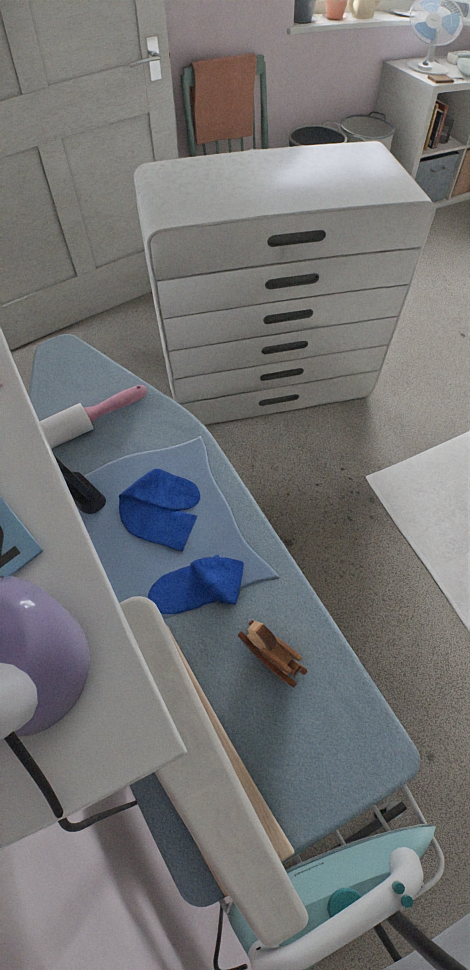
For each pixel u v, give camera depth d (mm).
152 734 301
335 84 2240
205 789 510
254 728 641
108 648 328
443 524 1740
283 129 2328
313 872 533
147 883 585
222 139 2083
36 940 287
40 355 984
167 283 1349
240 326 1544
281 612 719
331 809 590
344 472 1858
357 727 639
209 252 1290
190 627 709
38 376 956
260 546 771
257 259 1340
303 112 2297
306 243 1325
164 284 1350
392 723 640
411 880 458
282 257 1351
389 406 2014
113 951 381
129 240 2107
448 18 1872
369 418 1985
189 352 1597
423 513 1763
